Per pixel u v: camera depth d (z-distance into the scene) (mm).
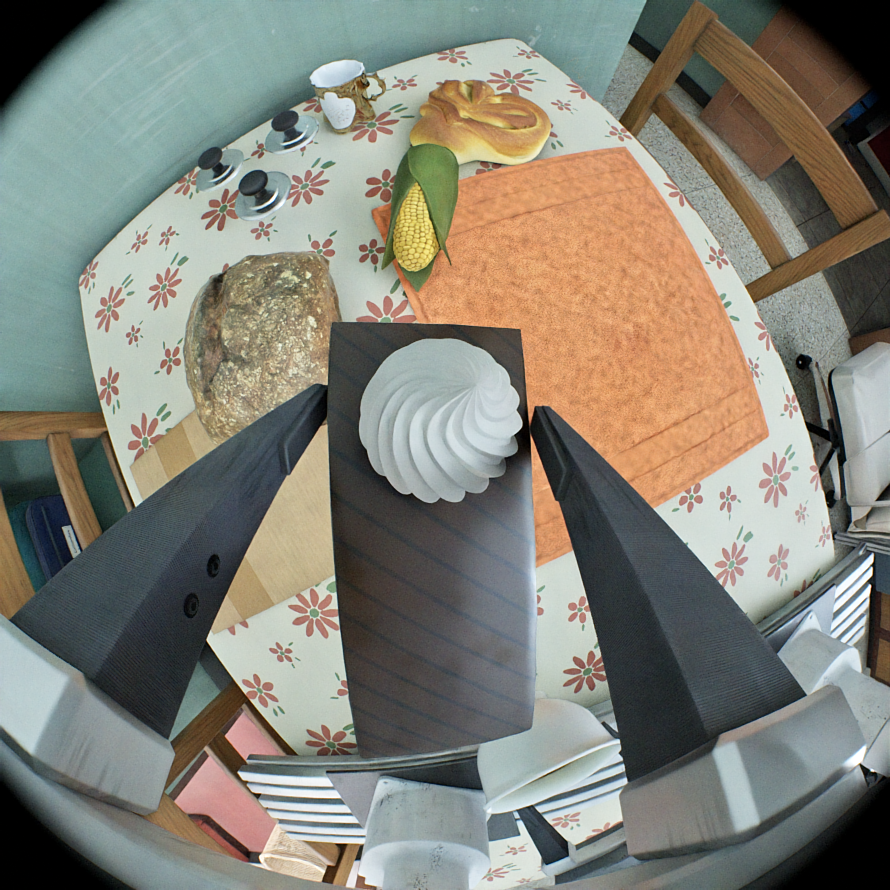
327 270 287
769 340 323
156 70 172
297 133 272
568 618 322
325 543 319
